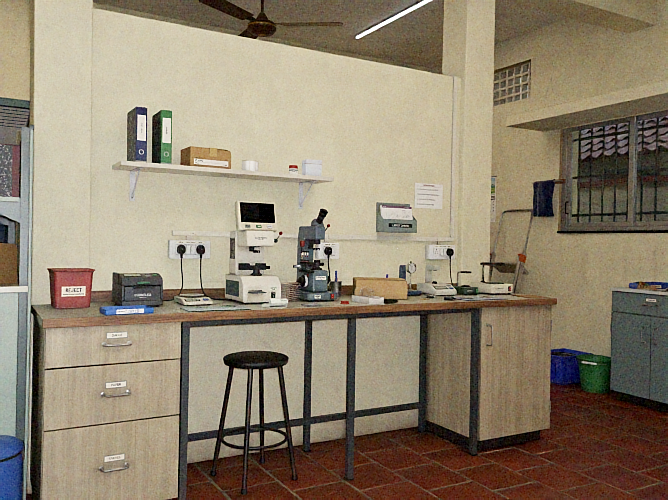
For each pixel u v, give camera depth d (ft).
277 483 9.285
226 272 10.290
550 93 18.281
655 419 13.200
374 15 17.825
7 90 16.309
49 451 7.381
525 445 11.272
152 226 9.690
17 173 8.770
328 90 11.184
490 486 9.334
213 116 10.146
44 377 7.367
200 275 9.846
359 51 21.182
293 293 9.913
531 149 18.866
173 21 18.387
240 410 10.446
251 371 9.112
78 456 7.537
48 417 7.369
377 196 11.731
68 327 7.459
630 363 14.320
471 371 10.698
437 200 12.423
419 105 12.181
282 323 10.802
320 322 11.169
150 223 9.675
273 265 10.703
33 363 8.592
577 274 17.373
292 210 10.866
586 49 17.238
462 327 11.077
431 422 11.845
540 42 18.638
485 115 12.825
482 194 12.817
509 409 11.014
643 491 9.303
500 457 10.609
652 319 13.873
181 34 9.874
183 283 9.941
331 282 10.884
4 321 7.739
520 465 10.249
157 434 7.993
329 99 11.196
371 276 11.690
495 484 9.416
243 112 10.398
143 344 7.890
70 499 7.502
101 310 7.853
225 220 10.269
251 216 9.551
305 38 19.938
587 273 17.093
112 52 9.371
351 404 9.450
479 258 12.801
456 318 11.217
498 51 20.125
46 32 8.798
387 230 11.555
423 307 9.951
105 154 9.339
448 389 11.383
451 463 10.266
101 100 9.302
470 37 12.596
